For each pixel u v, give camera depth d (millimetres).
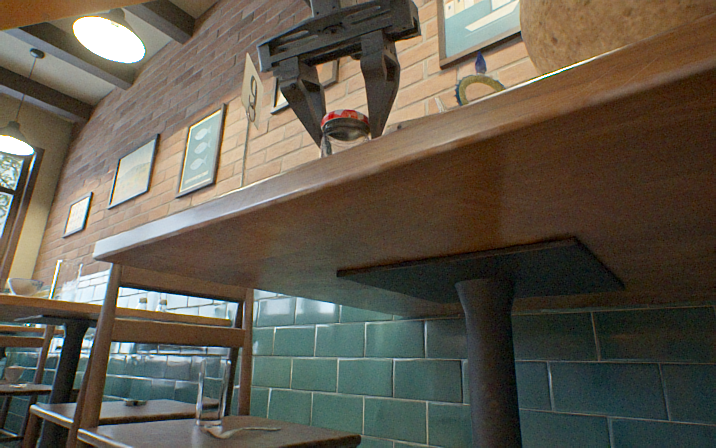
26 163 3720
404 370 1131
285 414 1356
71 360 1529
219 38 2431
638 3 251
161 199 2361
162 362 1900
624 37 265
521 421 921
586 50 288
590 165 274
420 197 334
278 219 395
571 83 219
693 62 187
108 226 2754
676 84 195
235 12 2389
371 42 352
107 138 3232
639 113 218
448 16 1354
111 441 727
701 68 186
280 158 1750
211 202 418
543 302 846
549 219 376
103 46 1971
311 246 483
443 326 1094
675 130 232
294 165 1671
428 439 1040
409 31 364
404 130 284
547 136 242
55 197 3725
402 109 1392
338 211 370
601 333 870
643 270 556
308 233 435
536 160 270
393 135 288
